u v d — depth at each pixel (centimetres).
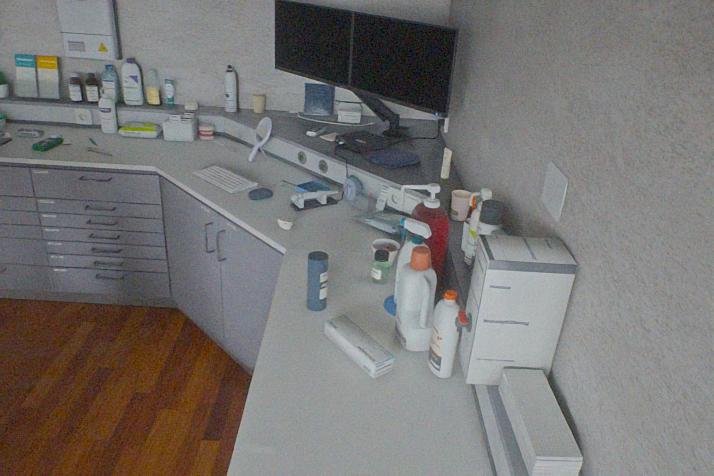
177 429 228.8
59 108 303.2
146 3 292.2
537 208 138.3
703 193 73.8
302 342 153.1
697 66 76.7
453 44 216.6
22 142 280.6
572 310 113.6
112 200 272.1
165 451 218.7
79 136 293.7
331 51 263.9
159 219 276.1
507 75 172.9
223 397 246.2
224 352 272.9
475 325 118.2
